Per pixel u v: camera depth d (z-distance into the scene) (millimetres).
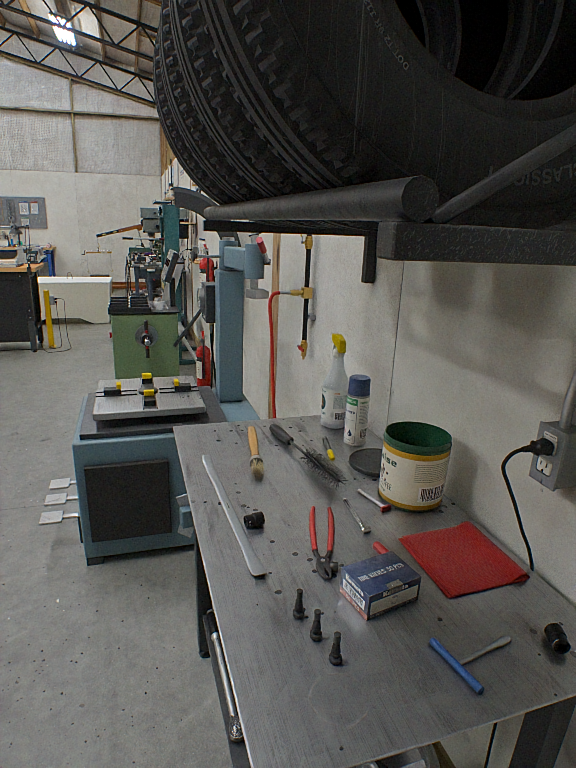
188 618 1912
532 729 809
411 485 1094
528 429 965
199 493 1160
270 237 2651
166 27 789
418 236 391
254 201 837
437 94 471
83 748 1403
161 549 2315
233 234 3110
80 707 1528
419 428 1204
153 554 2277
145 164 10469
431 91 468
